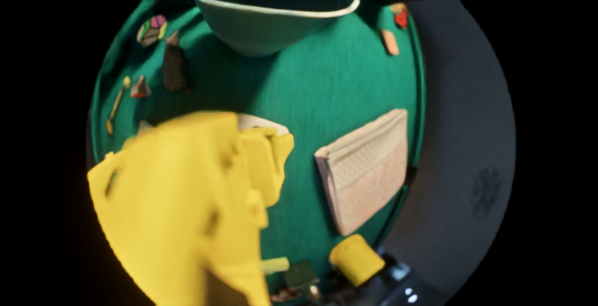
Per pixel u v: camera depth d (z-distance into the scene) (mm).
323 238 388
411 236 1083
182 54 119
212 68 173
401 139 360
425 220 966
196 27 128
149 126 132
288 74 228
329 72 258
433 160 1004
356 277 294
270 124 227
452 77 625
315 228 355
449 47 490
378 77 318
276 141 97
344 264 365
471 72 341
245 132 76
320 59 243
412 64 398
